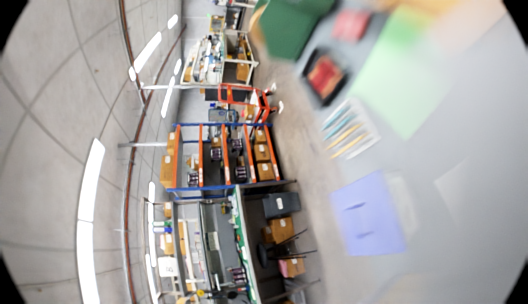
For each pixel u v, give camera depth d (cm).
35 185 43.4
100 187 159.9
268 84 290.1
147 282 117.0
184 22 556.3
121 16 118.1
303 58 50.7
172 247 160.4
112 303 95.7
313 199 173.0
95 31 96.9
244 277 143.5
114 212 188.3
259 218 245.2
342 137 30.1
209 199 236.7
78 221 95.9
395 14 16.5
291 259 187.3
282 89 235.9
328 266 139.8
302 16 37.2
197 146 737.0
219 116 607.7
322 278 146.2
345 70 33.2
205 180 249.7
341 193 26.3
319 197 162.8
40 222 40.7
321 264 151.3
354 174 34.3
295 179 211.3
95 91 139.1
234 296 158.5
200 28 613.3
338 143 35.0
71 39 61.8
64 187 85.3
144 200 167.0
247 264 147.5
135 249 228.3
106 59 146.1
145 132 362.9
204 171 256.6
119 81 202.7
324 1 27.9
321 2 28.2
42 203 48.9
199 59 779.0
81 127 119.2
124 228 177.8
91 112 137.7
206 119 829.5
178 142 222.3
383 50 22.0
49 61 43.2
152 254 296.5
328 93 40.1
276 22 38.6
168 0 315.0
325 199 153.3
